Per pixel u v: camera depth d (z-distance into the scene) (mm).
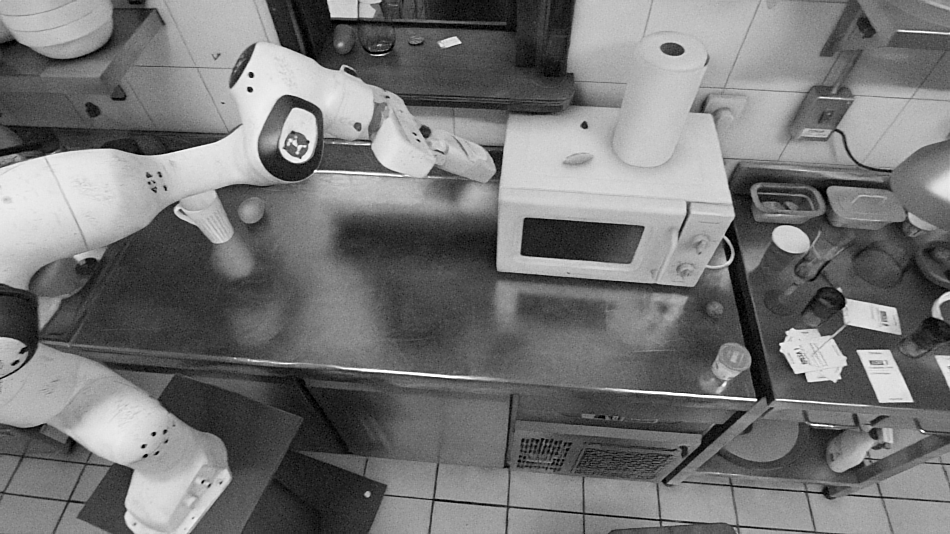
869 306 1207
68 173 549
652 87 946
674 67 917
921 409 1069
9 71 1020
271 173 696
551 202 1053
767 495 1780
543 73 1170
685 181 1070
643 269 1191
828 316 1125
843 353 1143
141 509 997
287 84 688
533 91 1146
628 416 1256
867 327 1177
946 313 1150
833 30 1043
